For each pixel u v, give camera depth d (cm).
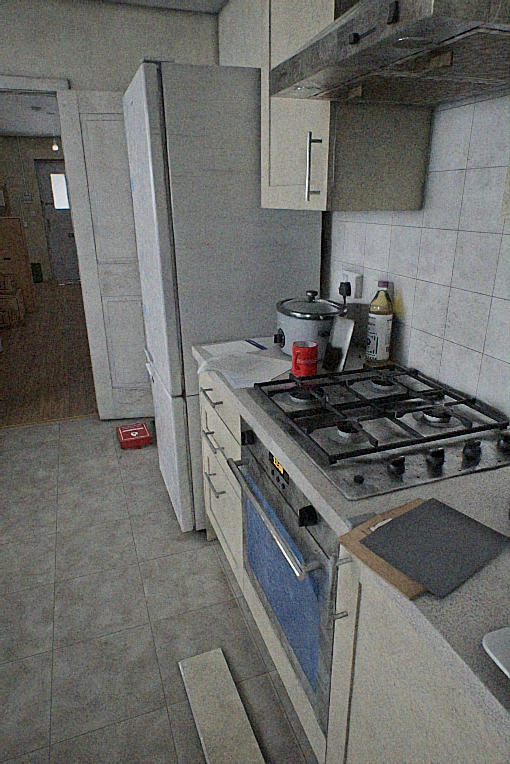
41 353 486.5
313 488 94.8
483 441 110.4
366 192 134.9
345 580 91.6
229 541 181.6
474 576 72.2
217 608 182.5
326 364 158.8
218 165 170.5
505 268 117.4
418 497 91.2
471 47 79.6
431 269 141.8
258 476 134.9
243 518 155.7
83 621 177.4
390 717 83.5
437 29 71.0
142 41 280.0
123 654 164.4
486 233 121.4
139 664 160.9
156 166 164.0
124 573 200.0
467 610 66.3
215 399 170.9
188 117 162.3
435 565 73.8
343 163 129.9
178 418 197.4
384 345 157.9
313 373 153.9
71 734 140.0
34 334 555.3
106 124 276.1
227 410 157.3
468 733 64.3
